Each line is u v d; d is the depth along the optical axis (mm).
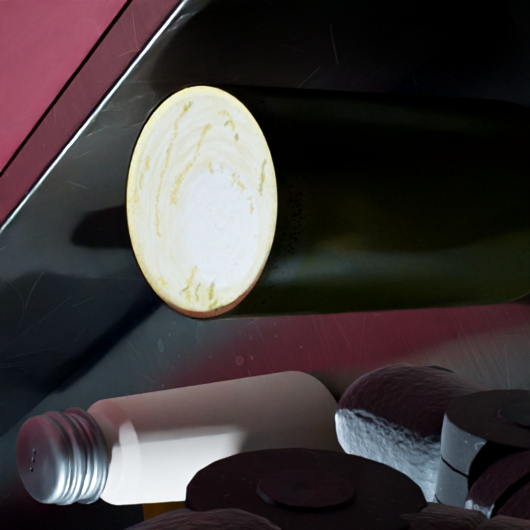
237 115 335
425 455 189
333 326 484
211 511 124
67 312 582
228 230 340
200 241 352
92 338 624
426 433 190
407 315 448
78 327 604
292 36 397
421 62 434
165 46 385
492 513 170
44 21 395
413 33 414
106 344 639
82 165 446
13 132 456
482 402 191
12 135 458
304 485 131
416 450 190
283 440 458
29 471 441
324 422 467
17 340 601
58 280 542
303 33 397
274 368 517
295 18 388
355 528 123
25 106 440
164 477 439
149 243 376
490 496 172
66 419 434
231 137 338
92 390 654
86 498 441
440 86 429
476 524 126
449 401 193
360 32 405
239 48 396
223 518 122
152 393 460
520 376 404
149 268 376
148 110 420
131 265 546
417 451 190
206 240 350
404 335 450
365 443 200
